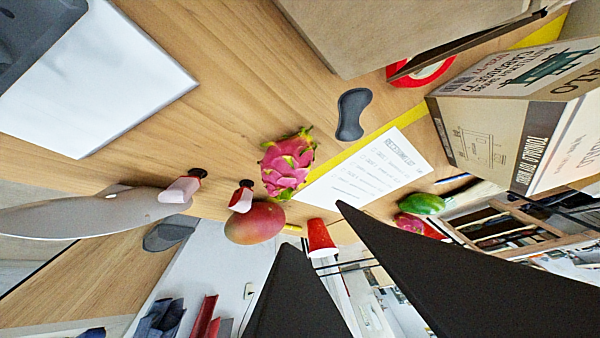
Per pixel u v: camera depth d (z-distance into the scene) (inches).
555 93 4.21
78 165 7.82
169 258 43.99
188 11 4.60
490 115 5.92
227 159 8.94
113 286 33.96
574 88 4.01
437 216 107.20
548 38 6.64
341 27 2.62
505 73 5.59
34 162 7.36
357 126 8.43
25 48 4.16
